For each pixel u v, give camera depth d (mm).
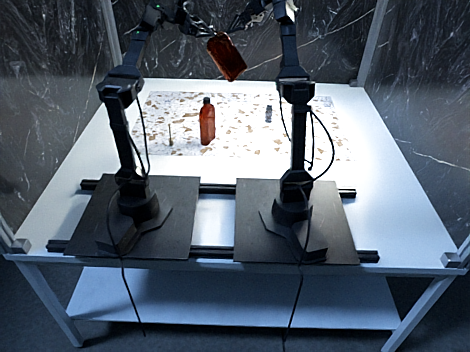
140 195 1060
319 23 1776
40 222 1132
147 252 1007
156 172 1345
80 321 1619
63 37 1349
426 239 1113
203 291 1509
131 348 1530
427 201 1252
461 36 1095
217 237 1102
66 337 1559
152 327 1607
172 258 993
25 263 1078
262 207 1147
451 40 1147
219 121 1645
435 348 1557
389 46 1633
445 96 1174
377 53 1777
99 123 1613
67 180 1297
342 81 1990
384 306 1470
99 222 1091
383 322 1414
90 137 1522
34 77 1167
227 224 1146
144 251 1009
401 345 1565
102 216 1112
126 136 896
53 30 1274
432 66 1259
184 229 1078
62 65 1351
